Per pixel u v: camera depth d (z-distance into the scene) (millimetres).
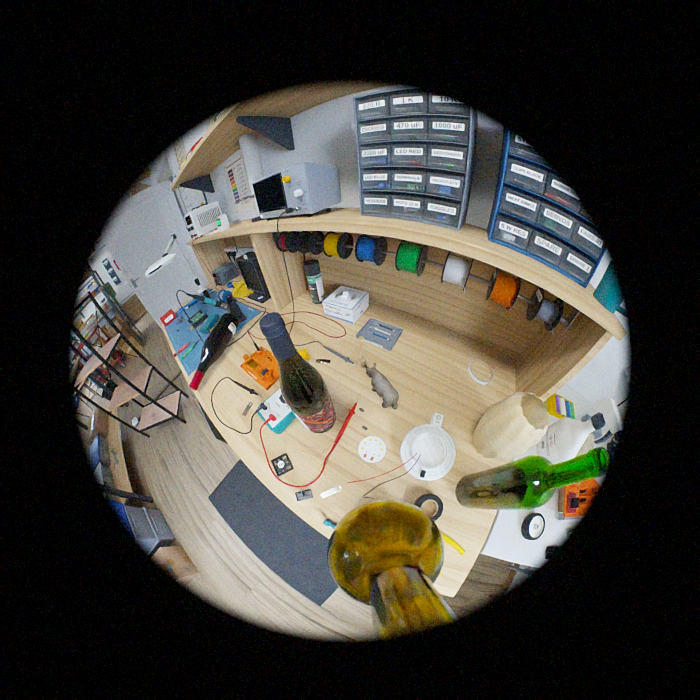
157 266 445
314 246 437
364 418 422
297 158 406
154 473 894
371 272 617
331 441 392
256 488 930
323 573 610
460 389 445
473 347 531
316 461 365
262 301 757
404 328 601
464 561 195
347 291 653
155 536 473
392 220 285
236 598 428
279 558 656
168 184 1002
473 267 403
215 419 432
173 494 821
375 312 663
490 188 246
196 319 711
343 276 702
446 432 358
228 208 753
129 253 1068
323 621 394
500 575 425
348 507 301
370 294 693
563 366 228
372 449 373
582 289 143
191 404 1332
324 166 295
